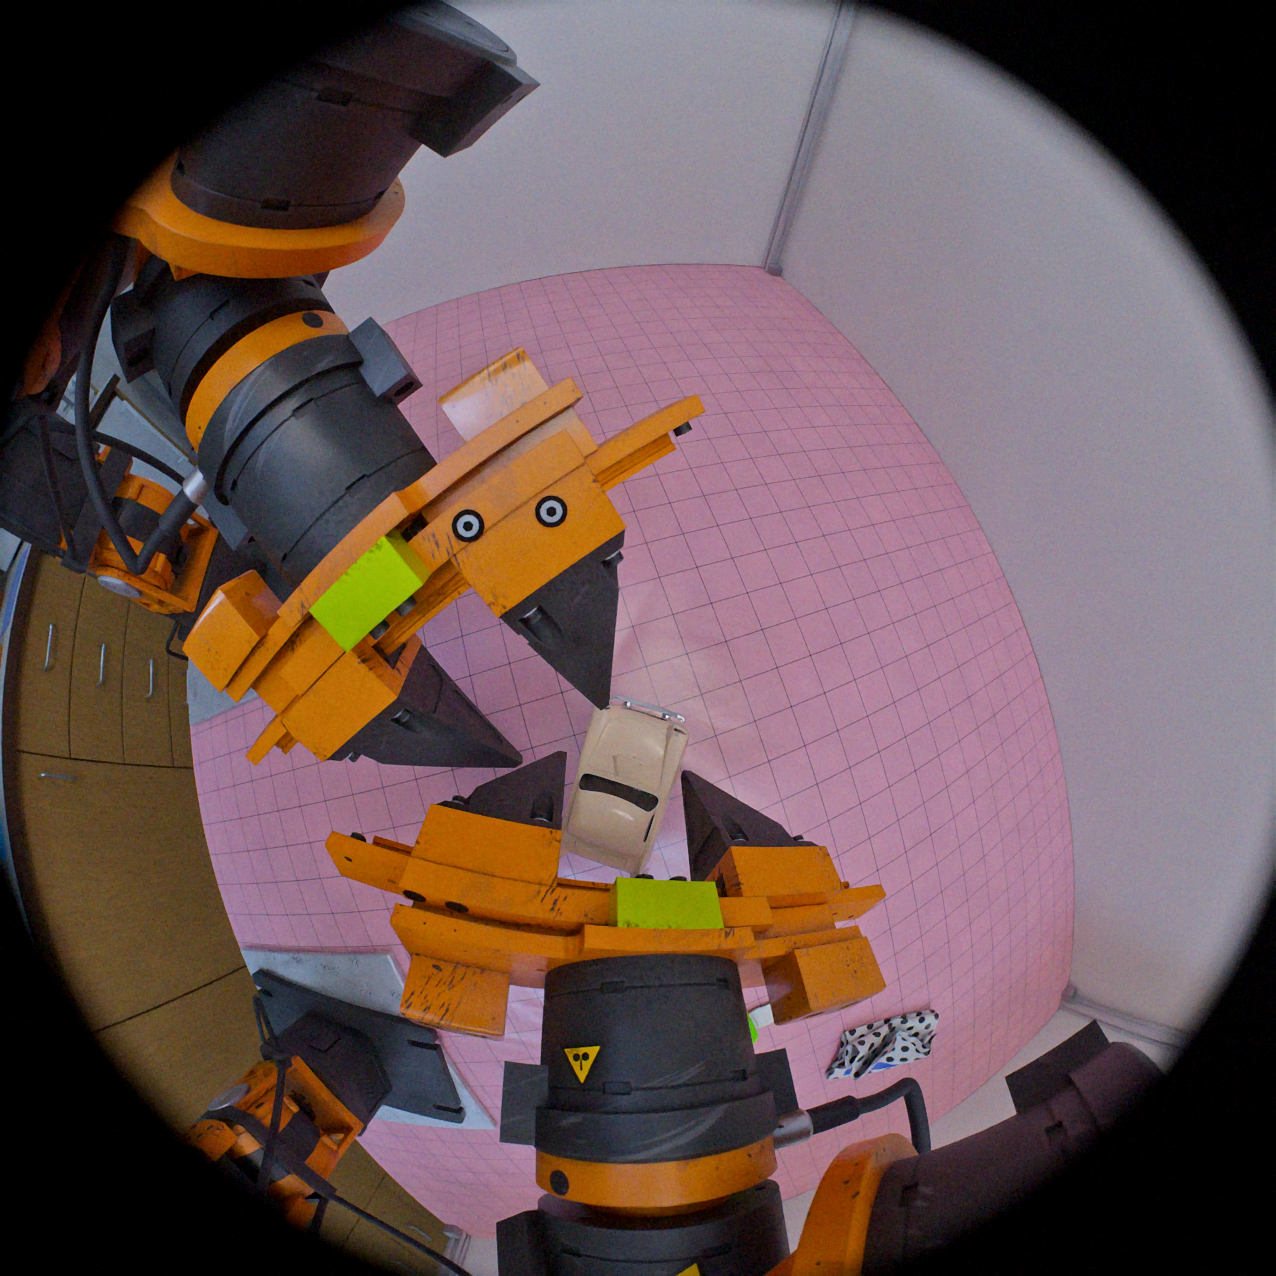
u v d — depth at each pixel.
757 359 0.386
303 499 0.065
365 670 0.094
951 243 0.195
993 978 0.218
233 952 0.440
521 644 0.284
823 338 0.417
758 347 0.394
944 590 0.322
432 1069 0.169
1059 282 0.120
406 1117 0.149
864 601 0.311
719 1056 0.055
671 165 0.278
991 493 0.319
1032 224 0.101
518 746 0.265
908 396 0.376
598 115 0.189
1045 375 0.193
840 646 0.299
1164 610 0.145
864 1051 0.182
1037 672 0.309
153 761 0.452
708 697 0.282
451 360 0.363
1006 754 0.283
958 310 0.244
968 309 0.232
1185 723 0.124
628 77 0.137
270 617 0.084
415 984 0.072
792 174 0.287
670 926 0.082
